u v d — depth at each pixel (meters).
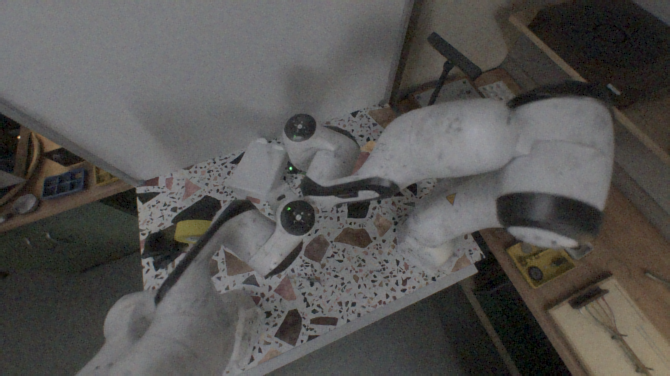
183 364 0.279
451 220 0.554
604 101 0.305
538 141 0.310
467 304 1.623
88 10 0.540
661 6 0.823
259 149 1.035
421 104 1.199
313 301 0.859
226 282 0.885
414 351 1.517
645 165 0.998
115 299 1.640
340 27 0.801
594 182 0.278
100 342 1.540
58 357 1.509
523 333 1.432
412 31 0.997
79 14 0.540
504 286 1.384
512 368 1.367
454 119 0.320
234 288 0.877
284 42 0.772
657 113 0.739
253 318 0.829
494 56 1.328
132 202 1.390
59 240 1.228
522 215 0.296
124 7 0.559
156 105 0.785
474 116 0.305
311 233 0.956
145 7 0.573
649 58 0.743
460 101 0.338
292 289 0.875
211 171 1.068
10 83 0.596
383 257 0.919
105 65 0.640
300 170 0.761
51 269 1.492
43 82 0.619
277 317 0.839
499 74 1.378
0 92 0.603
